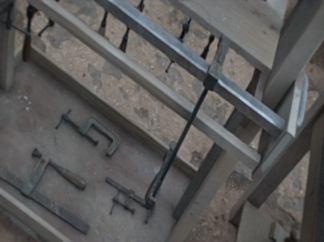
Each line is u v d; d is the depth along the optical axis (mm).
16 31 1958
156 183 970
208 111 2180
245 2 988
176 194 1609
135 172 1589
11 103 1535
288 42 964
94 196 1470
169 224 1529
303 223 1113
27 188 1364
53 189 1424
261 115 751
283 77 821
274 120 752
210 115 2170
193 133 2058
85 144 1567
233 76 2411
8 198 1286
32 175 1397
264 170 799
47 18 2078
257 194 1668
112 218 1453
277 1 1050
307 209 1127
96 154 1563
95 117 1650
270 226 1684
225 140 807
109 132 1625
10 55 1443
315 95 2631
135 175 1582
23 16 2023
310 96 2604
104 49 808
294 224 2005
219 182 1071
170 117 2054
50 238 1313
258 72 930
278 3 1046
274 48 934
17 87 1581
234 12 947
